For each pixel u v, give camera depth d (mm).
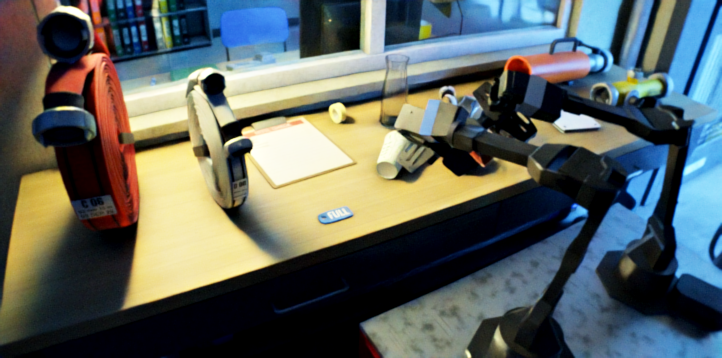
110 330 811
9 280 839
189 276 871
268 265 903
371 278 1071
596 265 1093
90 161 767
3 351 723
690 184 2693
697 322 923
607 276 1049
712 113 1531
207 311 895
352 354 1377
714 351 869
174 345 900
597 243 1161
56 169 1176
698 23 1837
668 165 883
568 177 621
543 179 646
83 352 806
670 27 1852
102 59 878
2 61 1012
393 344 914
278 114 1440
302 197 1088
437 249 1131
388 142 1176
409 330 943
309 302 959
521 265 1099
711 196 2585
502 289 1036
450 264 1860
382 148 1185
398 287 1757
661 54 1922
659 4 1873
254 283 909
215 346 1448
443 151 880
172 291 838
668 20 1857
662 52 1915
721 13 1894
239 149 829
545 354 793
